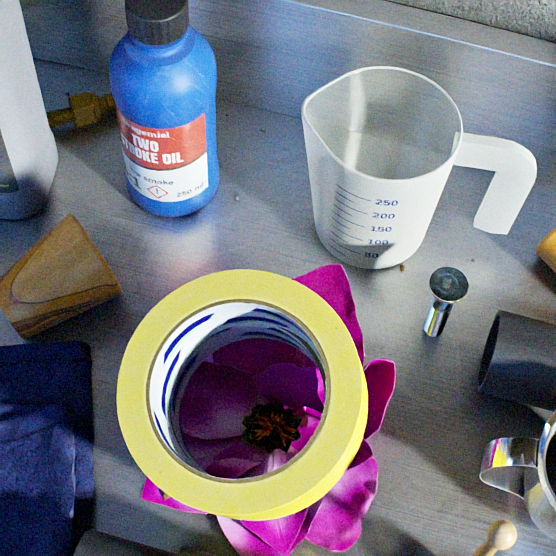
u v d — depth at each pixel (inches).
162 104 19.55
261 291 17.11
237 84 24.20
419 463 20.26
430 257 22.74
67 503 18.58
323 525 19.32
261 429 19.78
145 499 19.72
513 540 15.16
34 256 20.59
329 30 21.73
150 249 22.68
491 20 21.20
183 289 17.35
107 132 24.33
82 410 20.35
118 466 20.08
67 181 23.58
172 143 20.69
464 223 23.23
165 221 23.06
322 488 16.70
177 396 19.36
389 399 20.96
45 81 25.14
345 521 19.30
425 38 21.08
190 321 17.29
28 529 18.60
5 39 18.73
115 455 20.20
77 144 24.13
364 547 19.35
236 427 20.07
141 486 19.88
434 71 21.86
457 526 19.59
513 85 21.48
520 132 22.71
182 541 19.33
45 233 22.83
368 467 19.86
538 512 18.40
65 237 20.53
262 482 16.15
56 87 25.04
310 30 21.90
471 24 21.12
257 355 20.50
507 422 20.74
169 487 16.36
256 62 23.32
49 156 22.87
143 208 23.06
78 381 20.69
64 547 17.90
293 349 20.44
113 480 19.93
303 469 16.11
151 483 19.90
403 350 21.55
